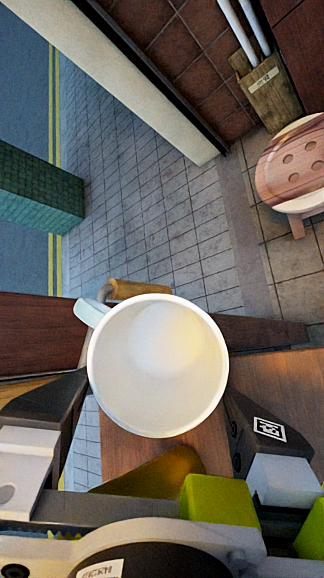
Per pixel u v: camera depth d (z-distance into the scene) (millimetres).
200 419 143
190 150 1378
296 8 645
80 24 823
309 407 222
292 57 754
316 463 214
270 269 1162
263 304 1164
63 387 132
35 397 119
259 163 937
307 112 940
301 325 997
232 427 139
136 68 964
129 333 235
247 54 919
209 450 279
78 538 104
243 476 120
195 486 89
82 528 85
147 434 144
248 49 901
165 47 910
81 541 79
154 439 331
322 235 1040
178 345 238
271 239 1176
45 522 83
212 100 1121
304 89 853
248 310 1207
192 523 78
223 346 143
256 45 926
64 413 110
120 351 207
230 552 75
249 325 642
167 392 200
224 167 1392
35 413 107
